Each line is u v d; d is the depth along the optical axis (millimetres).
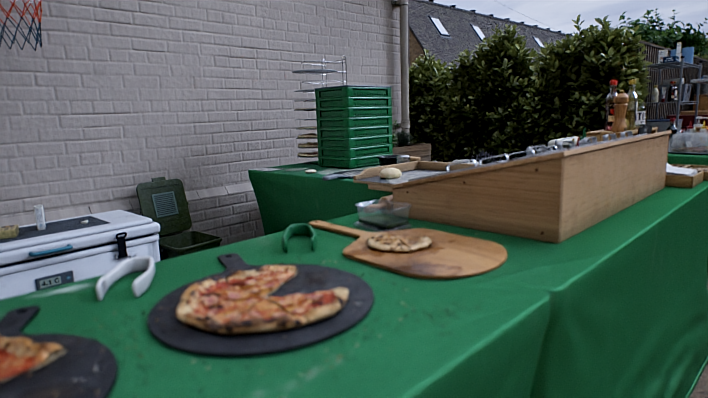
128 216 2517
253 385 562
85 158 2699
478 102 5791
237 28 3290
